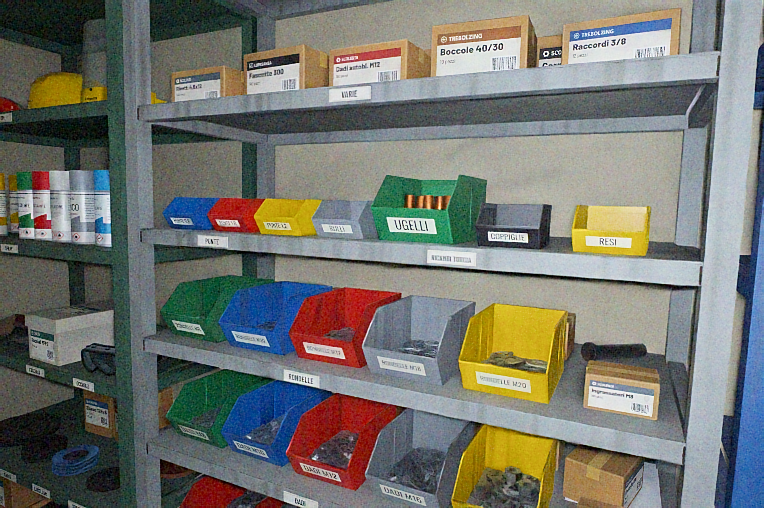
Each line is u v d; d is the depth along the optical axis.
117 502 1.366
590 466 0.984
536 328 1.036
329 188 1.526
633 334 1.192
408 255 0.876
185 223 1.164
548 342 1.027
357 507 0.975
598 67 0.721
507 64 0.853
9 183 1.731
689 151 1.068
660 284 1.159
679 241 1.090
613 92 0.888
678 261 0.696
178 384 1.887
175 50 1.755
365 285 1.500
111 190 1.196
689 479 0.710
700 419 0.698
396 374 0.954
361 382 0.937
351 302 1.227
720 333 0.679
